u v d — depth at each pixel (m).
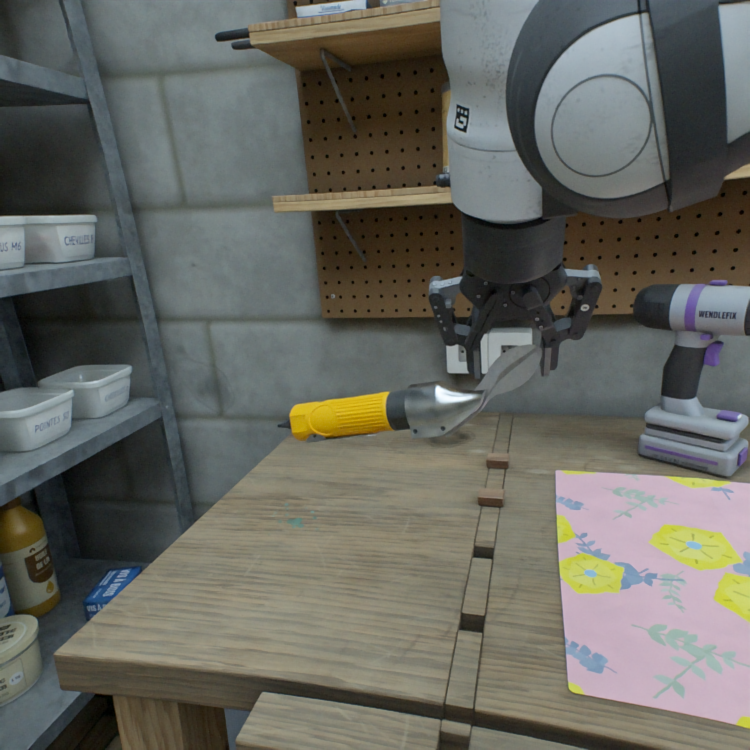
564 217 0.408
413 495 0.771
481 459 0.864
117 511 1.355
